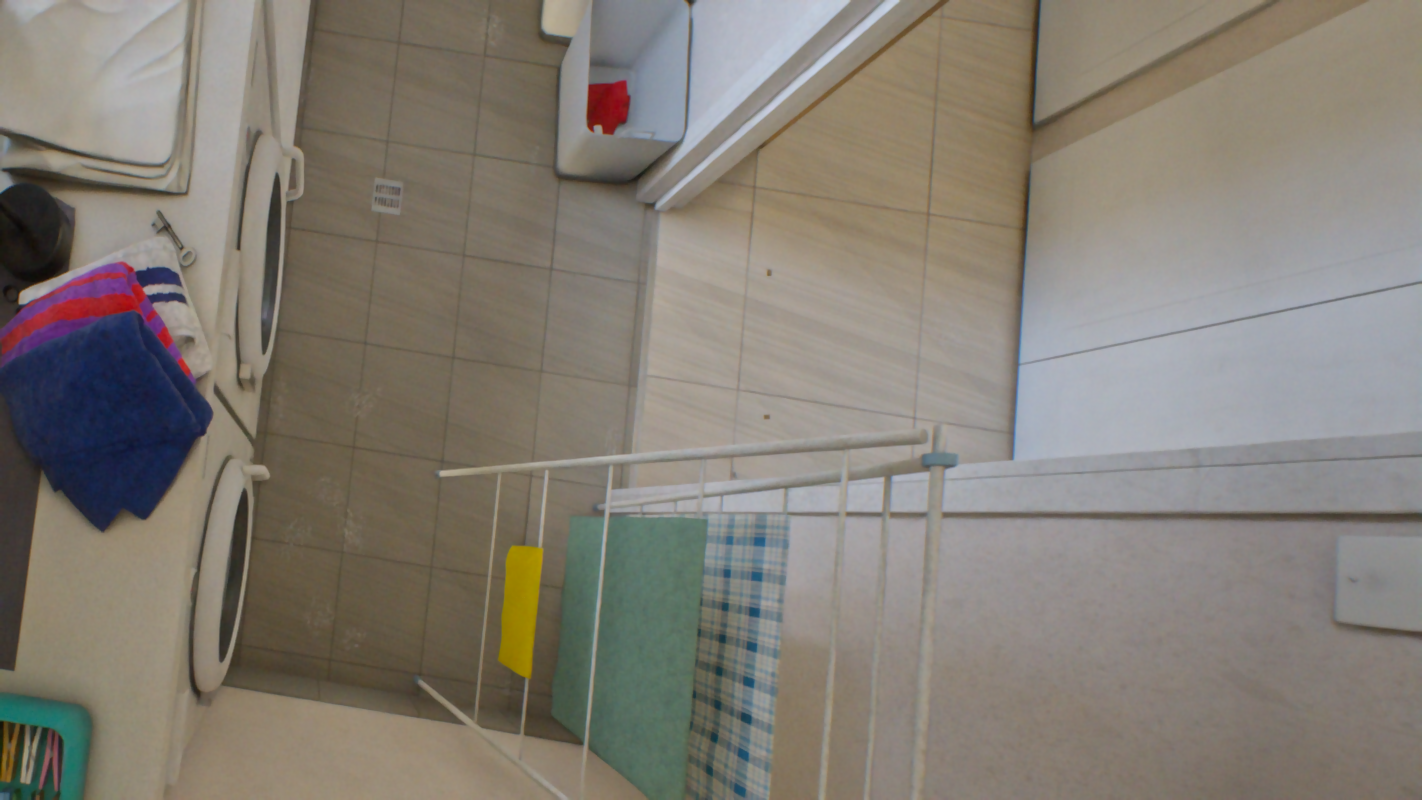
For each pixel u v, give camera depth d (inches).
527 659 39.60
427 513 58.24
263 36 33.91
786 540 27.65
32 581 22.36
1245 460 18.94
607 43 57.47
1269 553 18.48
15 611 22.28
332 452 58.54
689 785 31.64
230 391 36.95
